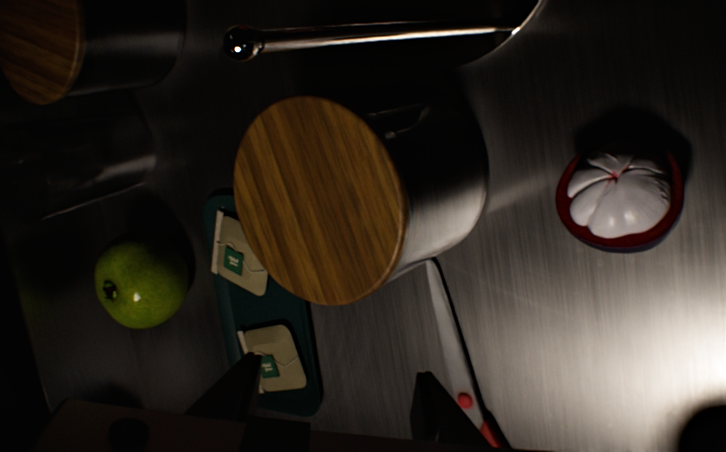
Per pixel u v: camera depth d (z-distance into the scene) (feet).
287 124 1.316
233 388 0.576
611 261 1.392
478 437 0.545
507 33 1.383
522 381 1.559
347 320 1.781
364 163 1.247
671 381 1.378
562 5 1.328
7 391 2.025
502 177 1.476
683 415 1.379
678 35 1.229
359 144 1.243
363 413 1.824
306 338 1.843
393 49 1.523
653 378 1.397
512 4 1.363
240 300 1.951
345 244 1.309
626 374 1.427
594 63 1.322
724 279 1.281
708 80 1.219
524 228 1.476
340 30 0.983
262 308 1.913
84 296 2.145
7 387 2.025
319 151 1.292
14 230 1.973
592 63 1.324
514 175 1.461
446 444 0.417
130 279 1.868
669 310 1.351
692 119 1.250
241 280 1.885
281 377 1.884
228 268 1.888
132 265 1.877
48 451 0.356
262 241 1.415
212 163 1.903
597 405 1.476
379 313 1.723
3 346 2.030
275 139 1.339
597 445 1.496
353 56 1.598
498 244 1.516
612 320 1.418
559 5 1.331
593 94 1.337
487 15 1.395
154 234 1.966
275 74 1.725
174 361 2.185
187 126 1.922
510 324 1.544
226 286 1.966
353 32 1.004
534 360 1.532
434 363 1.672
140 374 2.294
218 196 1.886
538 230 1.461
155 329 2.198
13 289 1.980
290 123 1.312
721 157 1.237
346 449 0.400
